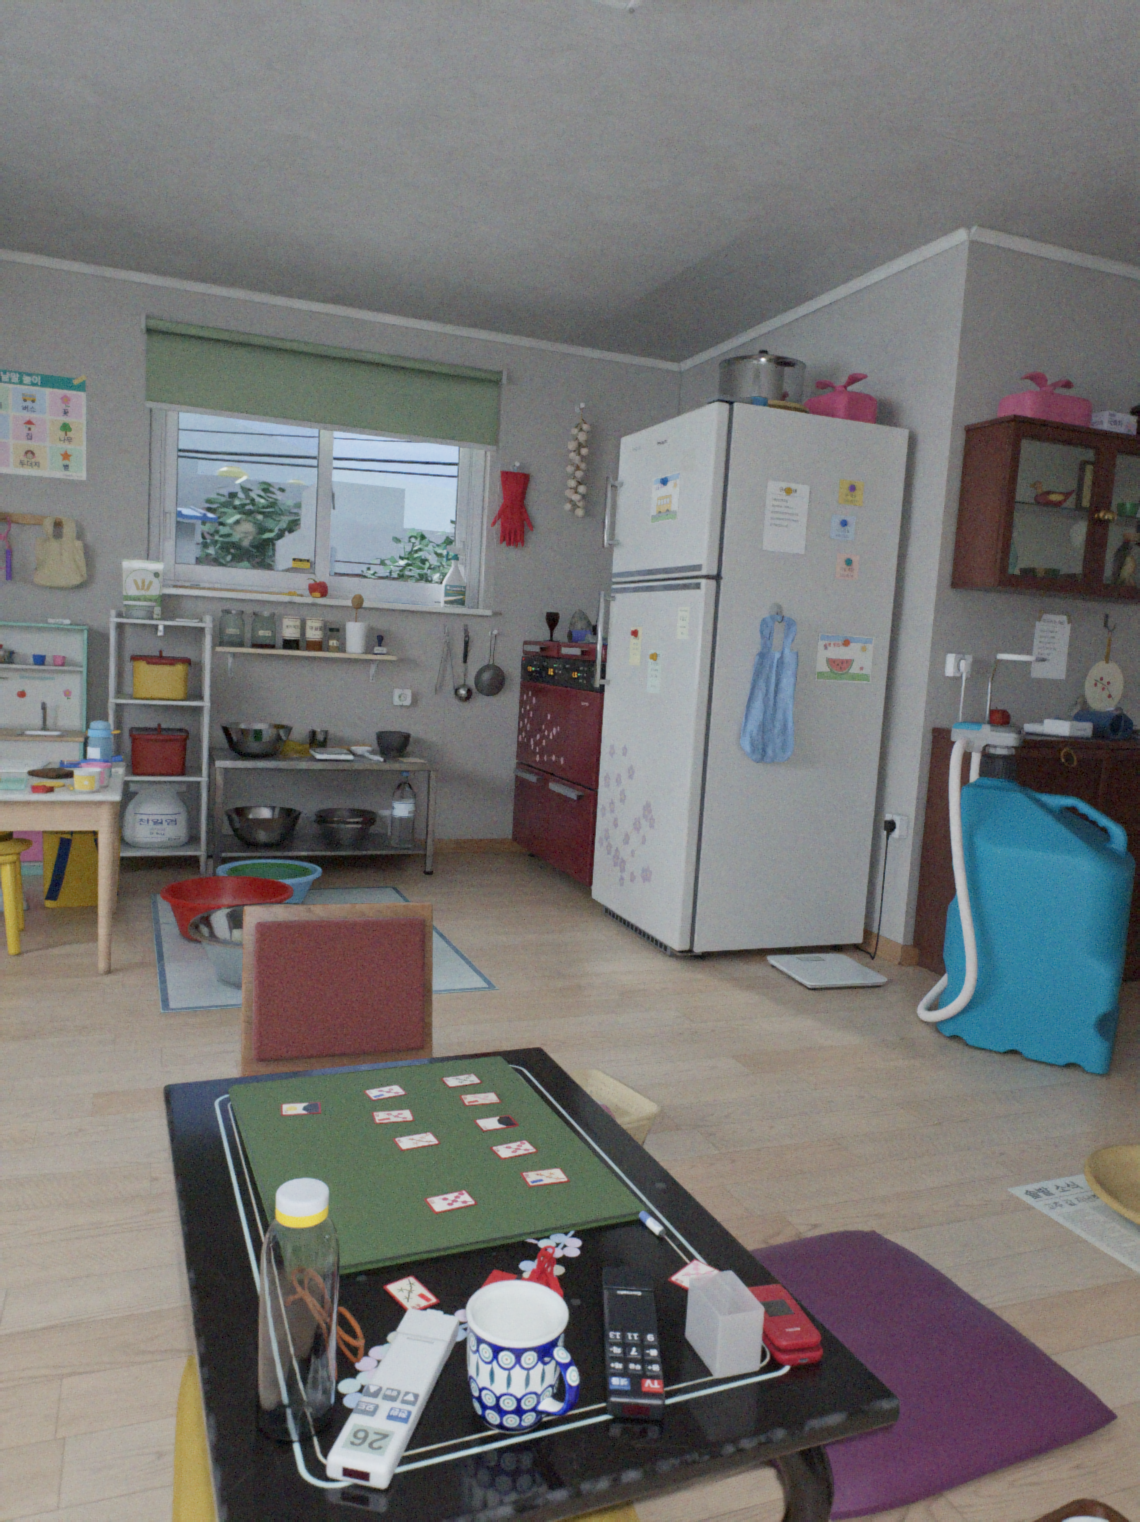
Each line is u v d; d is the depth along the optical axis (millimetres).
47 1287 1566
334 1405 942
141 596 4213
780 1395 989
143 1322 1501
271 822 4214
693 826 3333
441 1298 1104
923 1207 1949
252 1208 1253
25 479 4117
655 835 3514
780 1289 1120
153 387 4221
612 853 3833
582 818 4152
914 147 2782
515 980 3111
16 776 3106
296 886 3702
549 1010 2875
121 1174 1896
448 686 4811
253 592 4488
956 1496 1274
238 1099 1517
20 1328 1473
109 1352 1435
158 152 3082
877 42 2321
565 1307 947
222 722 4482
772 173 2981
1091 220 3164
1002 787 2846
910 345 3519
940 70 2415
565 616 4970
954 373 3324
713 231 3416
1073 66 2368
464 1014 2805
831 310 3931
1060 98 2503
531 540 4868
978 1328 1508
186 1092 1550
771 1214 1892
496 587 4836
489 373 4651
